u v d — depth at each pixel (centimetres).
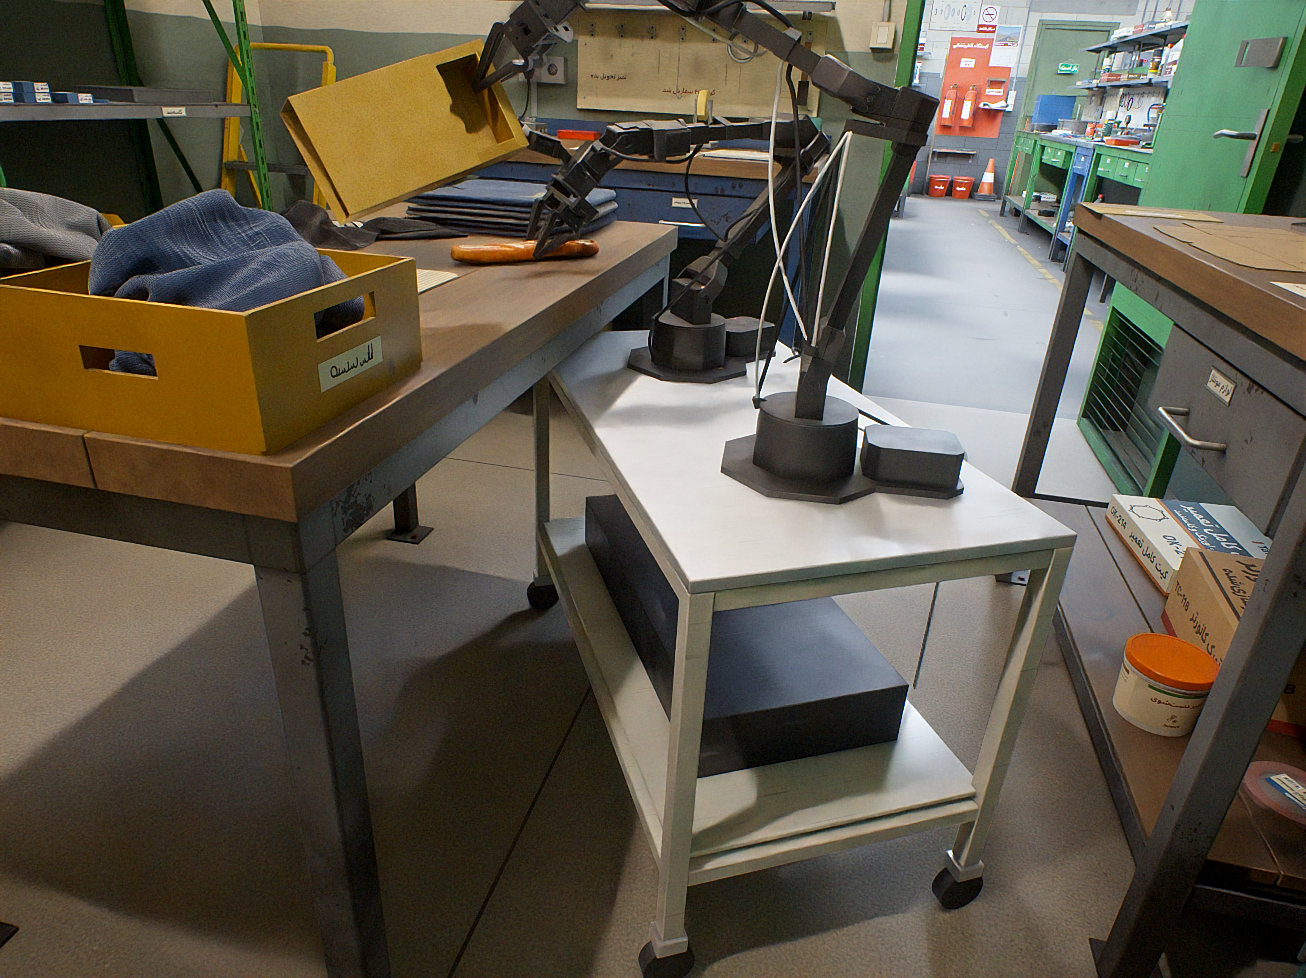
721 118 132.9
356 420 65.7
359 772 75.5
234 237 68.0
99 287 61.7
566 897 119.9
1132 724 126.5
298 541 61.6
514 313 99.0
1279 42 192.6
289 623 65.2
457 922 115.4
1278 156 195.5
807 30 277.9
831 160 88.4
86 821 127.7
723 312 325.9
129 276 62.4
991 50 1039.5
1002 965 113.7
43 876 118.7
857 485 102.1
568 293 110.2
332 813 73.4
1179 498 255.7
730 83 289.6
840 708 114.2
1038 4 1009.4
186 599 182.3
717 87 291.1
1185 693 120.3
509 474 249.2
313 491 60.5
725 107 293.1
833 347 97.5
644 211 252.8
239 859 122.9
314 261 63.9
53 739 142.8
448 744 146.4
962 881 118.7
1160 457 229.5
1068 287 179.5
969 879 117.9
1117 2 991.2
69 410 60.9
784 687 114.4
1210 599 133.9
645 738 118.6
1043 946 116.6
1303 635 84.7
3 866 119.9
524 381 102.0
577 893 120.6
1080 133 789.9
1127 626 150.8
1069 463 279.1
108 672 159.2
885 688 115.3
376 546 207.0
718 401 130.4
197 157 300.1
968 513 98.6
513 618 182.0
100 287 61.7
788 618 129.7
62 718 147.5
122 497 63.8
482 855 125.7
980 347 410.2
